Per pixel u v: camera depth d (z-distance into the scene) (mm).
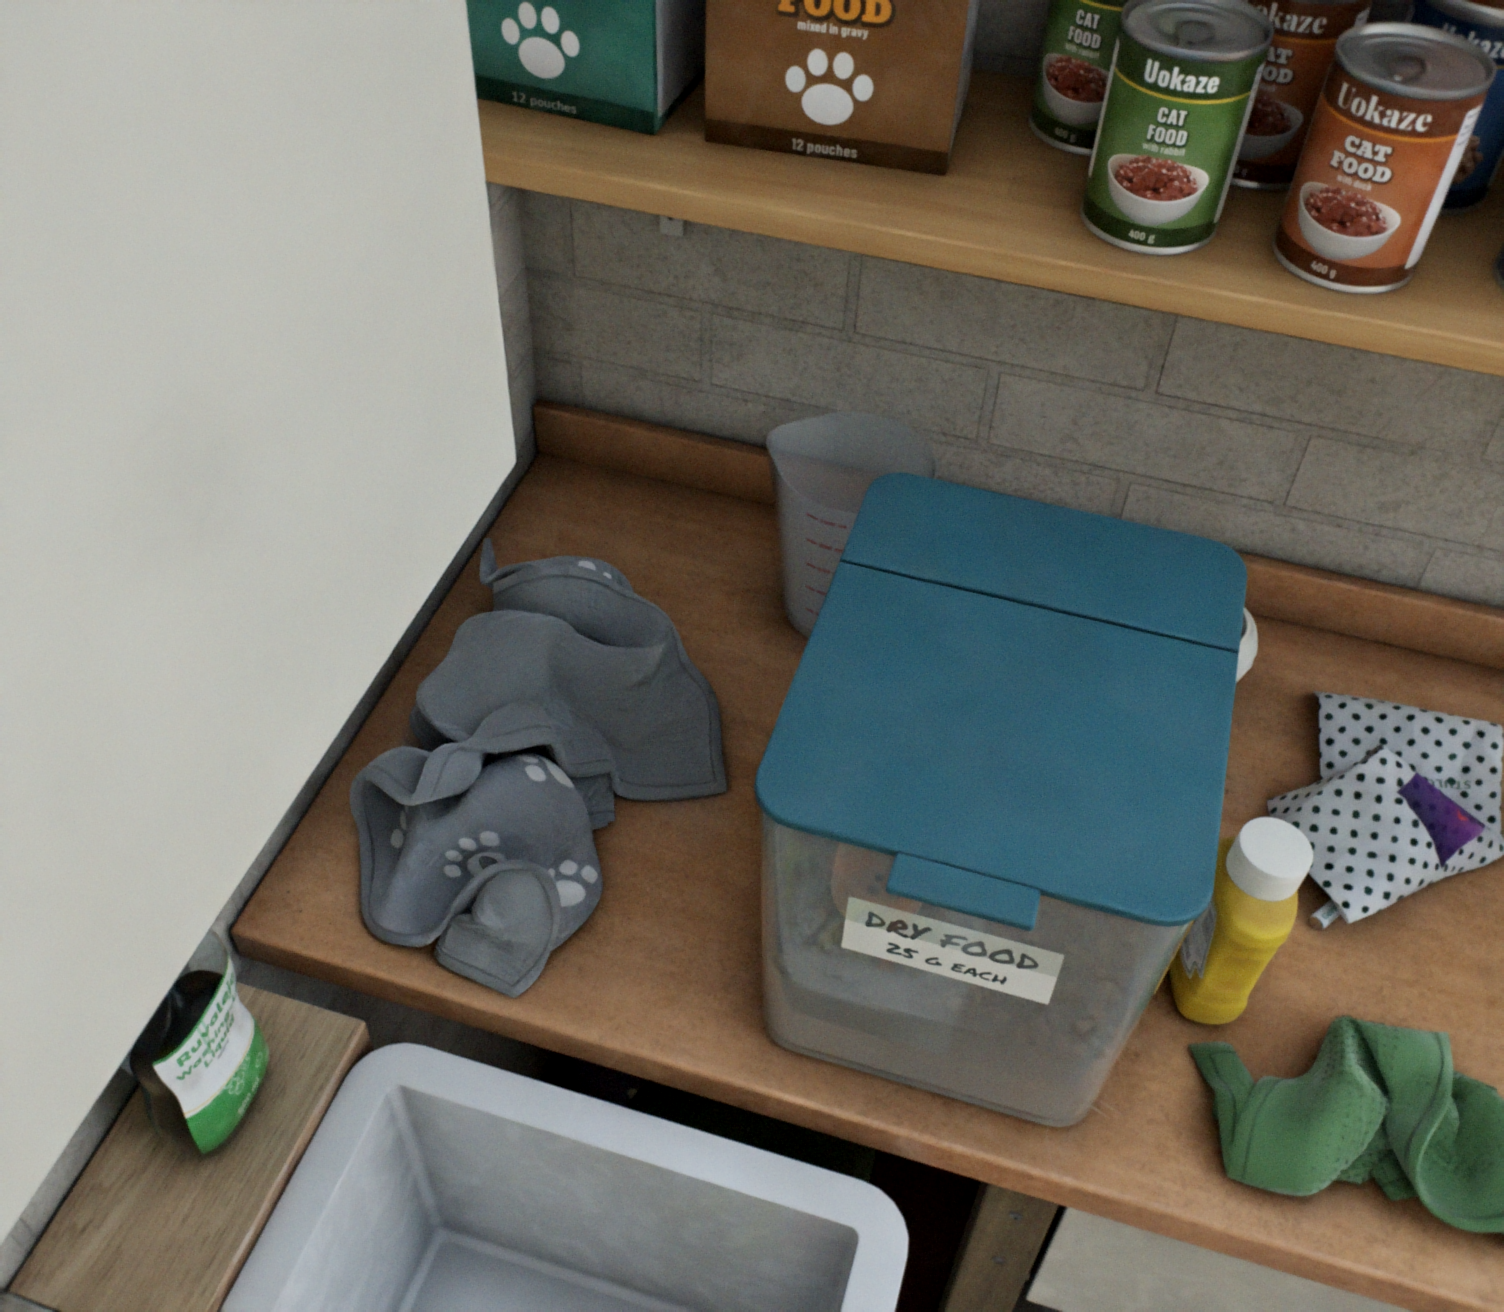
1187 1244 875
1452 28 763
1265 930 832
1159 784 731
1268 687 1109
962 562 837
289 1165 846
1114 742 749
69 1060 334
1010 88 918
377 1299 953
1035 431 1120
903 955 766
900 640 793
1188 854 702
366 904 943
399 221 391
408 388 420
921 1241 1697
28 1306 577
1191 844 706
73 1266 800
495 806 934
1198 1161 852
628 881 972
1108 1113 871
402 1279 992
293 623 387
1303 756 1064
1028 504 873
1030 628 802
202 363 320
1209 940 867
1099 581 830
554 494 1234
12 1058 313
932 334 1087
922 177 840
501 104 883
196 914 374
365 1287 927
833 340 1117
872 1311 808
